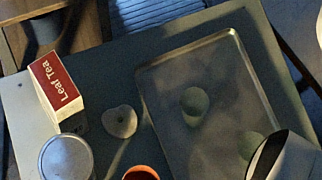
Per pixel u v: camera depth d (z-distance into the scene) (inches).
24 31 74.20
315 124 93.91
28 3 62.43
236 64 63.98
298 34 70.94
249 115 62.18
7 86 63.48
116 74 63.83
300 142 42.85
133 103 62.80
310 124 61.97
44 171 55.26
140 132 61.80
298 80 96.22
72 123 58.82
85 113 59.08
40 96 59.68
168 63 64.06
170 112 62.33
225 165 60.54
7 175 91.65
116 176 60.37
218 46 64.65
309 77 70.08
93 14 77.39
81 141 56.11
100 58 64.42
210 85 63.25
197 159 60.75
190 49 64.52
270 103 62.71
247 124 61.88
